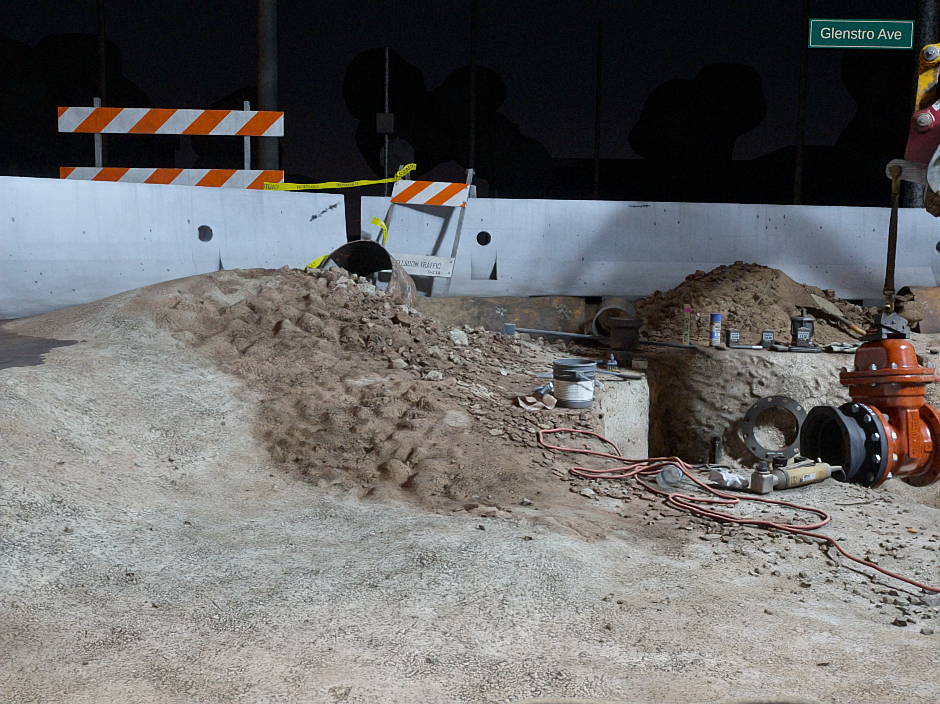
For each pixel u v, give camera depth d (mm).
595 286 6573
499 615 1737
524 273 6591
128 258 5256
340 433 3096
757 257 6767
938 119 3547
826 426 3914
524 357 4858
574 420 3405
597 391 3991
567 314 5899
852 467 3627
